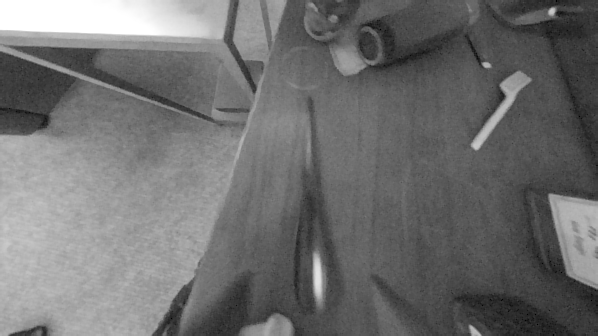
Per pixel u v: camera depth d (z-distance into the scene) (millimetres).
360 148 209
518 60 272
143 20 224
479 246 183
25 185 886
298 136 209
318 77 238
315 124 216
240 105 852
